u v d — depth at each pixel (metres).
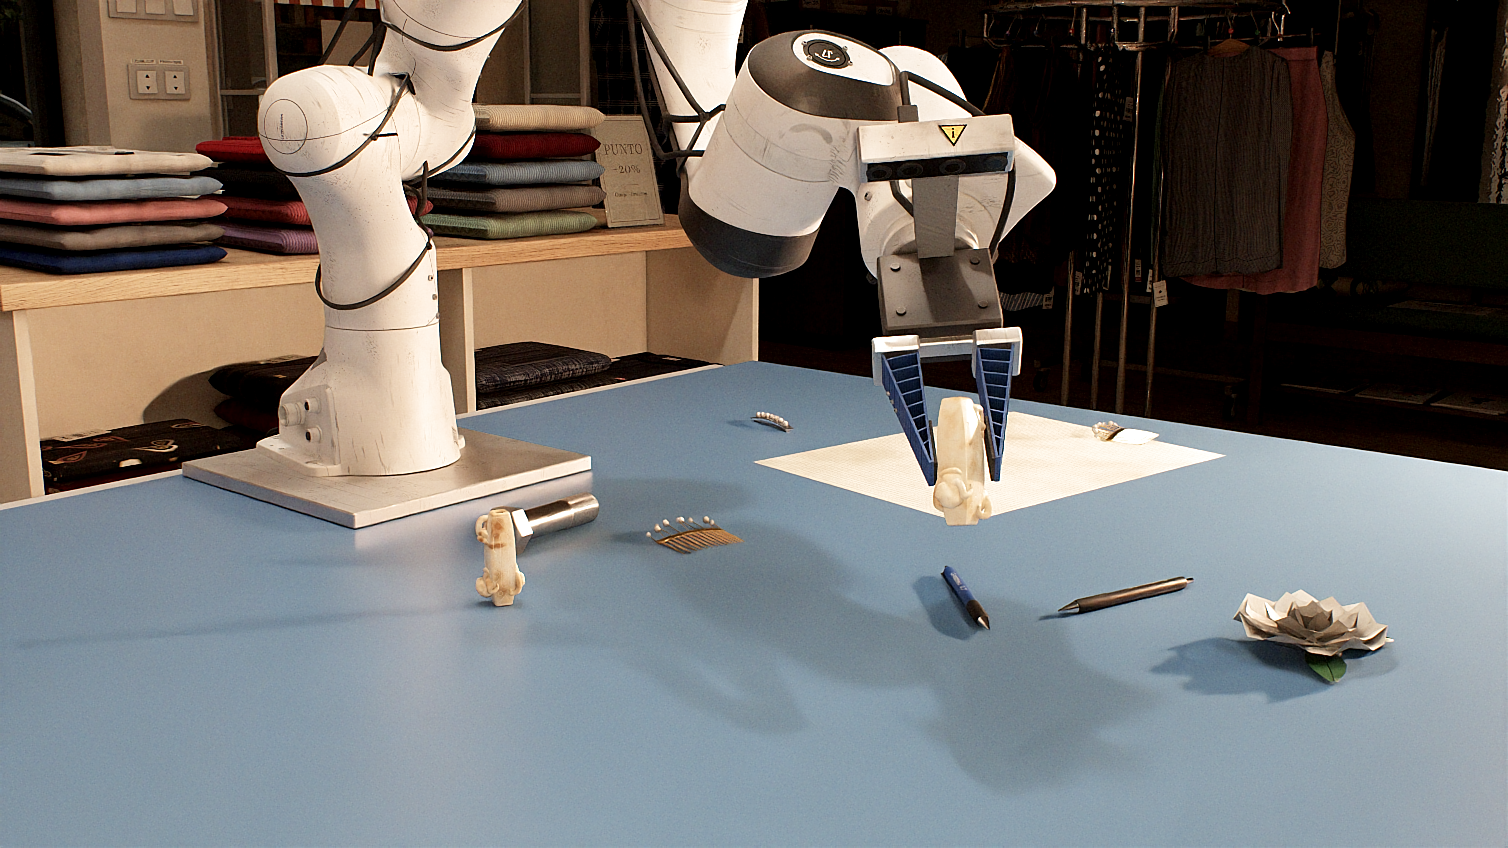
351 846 0.744
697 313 3.092
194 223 2.129
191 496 1.403
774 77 0.945
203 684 0.950
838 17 6.727
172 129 3.859
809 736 0.877
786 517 1.342
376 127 1.342
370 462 1.422
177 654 1.001
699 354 3.107
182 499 1.392
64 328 2.269
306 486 1.383
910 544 1.262
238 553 1.226
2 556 1.215
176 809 0.782
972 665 0.989
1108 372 6.042
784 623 1.068
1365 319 4.787
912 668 0.984
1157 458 1.575
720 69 1.116
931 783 0.817
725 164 0.991
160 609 1.090
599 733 0.879
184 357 2.421
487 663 0.988
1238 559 1.225
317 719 0.897
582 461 1.501
